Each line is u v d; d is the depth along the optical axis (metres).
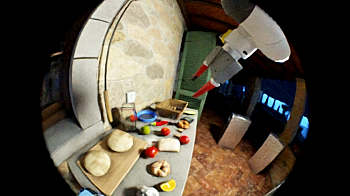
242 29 0.085
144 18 0.355
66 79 0.178
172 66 1.374
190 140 0.536
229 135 1.448
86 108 0.276
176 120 0.777
